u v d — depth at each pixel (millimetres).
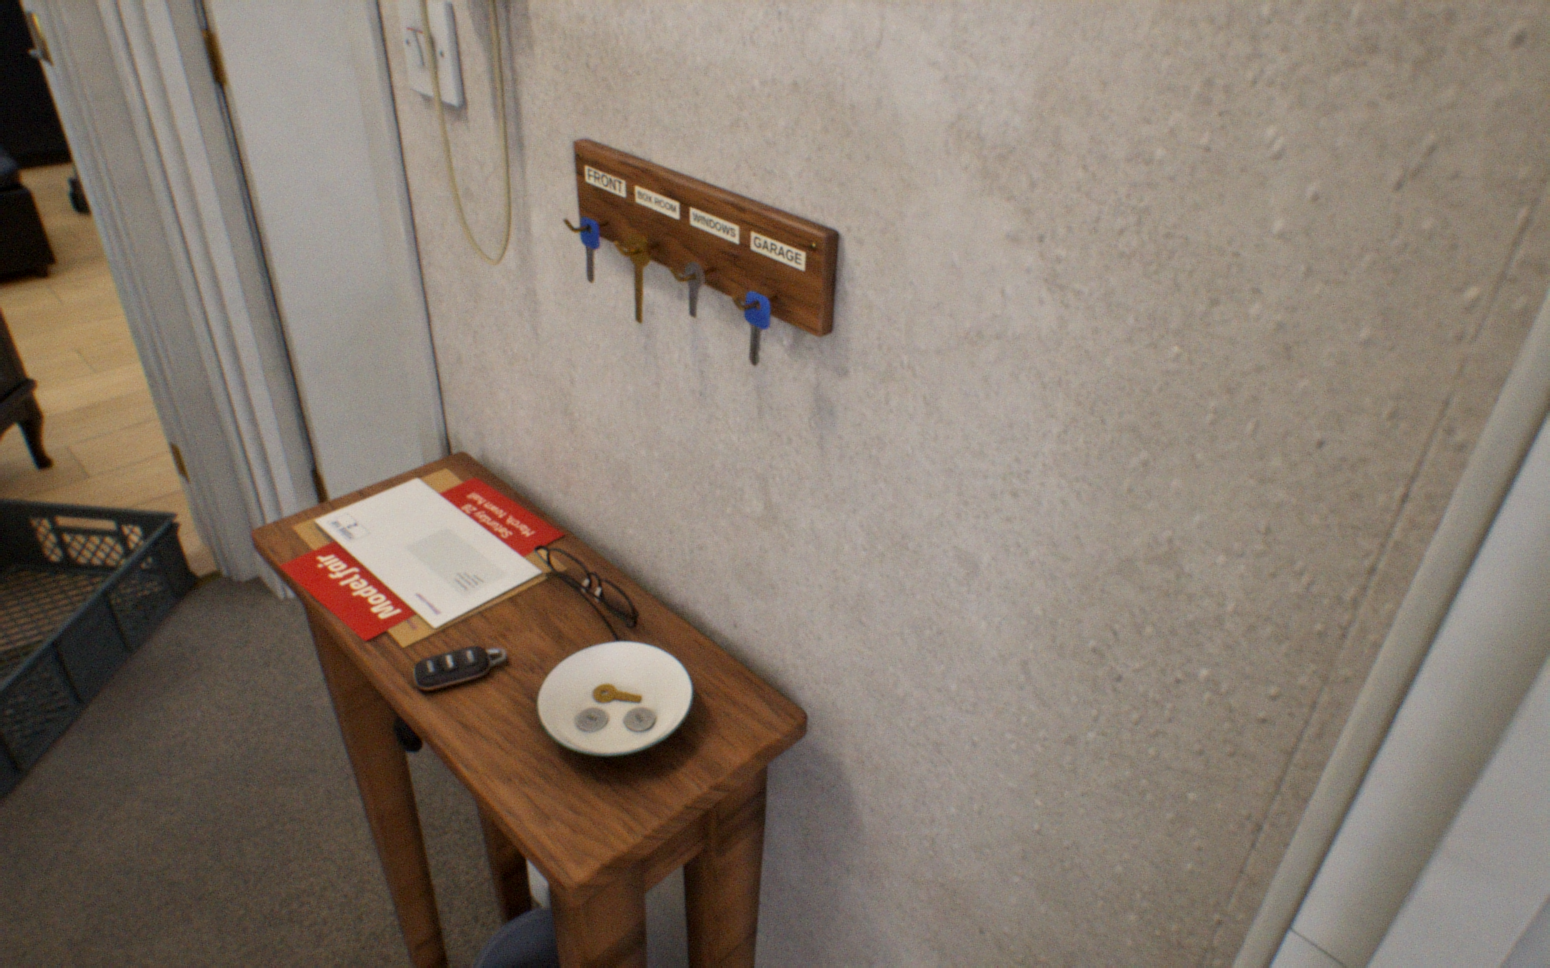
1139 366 511
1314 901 411
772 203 658
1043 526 592
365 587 907
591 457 952
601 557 964
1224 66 432
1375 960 387
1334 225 423
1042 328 544
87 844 1576
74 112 1627
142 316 1818
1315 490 469
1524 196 374
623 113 735
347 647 853
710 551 861
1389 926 390
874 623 737
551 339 927
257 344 1829
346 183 1786
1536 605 313
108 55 1595
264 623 2019
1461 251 394
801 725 800
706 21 642
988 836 730
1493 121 372
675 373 805
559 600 908
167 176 1623
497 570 933
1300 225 433
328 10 1653
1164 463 520
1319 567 481
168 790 1669
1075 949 706
